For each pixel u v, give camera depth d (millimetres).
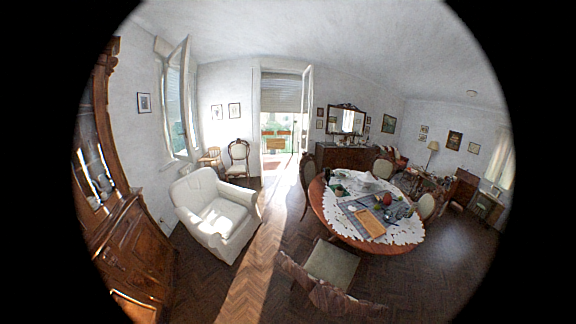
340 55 1776
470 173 1036
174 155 1313
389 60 1385
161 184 1078
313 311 571
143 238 425
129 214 359
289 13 793
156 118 937
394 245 514
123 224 266
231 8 566
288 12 775
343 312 147
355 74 2468
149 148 865
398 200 948
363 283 755
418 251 864
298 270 305
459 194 1383
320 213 875
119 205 289
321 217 834
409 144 3385
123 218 282
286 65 2073
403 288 536
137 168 669
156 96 837
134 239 322
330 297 184
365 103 2898
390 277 717
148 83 624
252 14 751
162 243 650
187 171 1596
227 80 1957
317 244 888
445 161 1959
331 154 2724
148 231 523
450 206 1256
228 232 997
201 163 2370
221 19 700
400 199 914
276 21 944
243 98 2220
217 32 934
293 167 3673
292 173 3273
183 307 339
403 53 995
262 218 1712
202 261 884
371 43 1116
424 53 701
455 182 1133
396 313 334
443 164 2037
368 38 1023
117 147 384
